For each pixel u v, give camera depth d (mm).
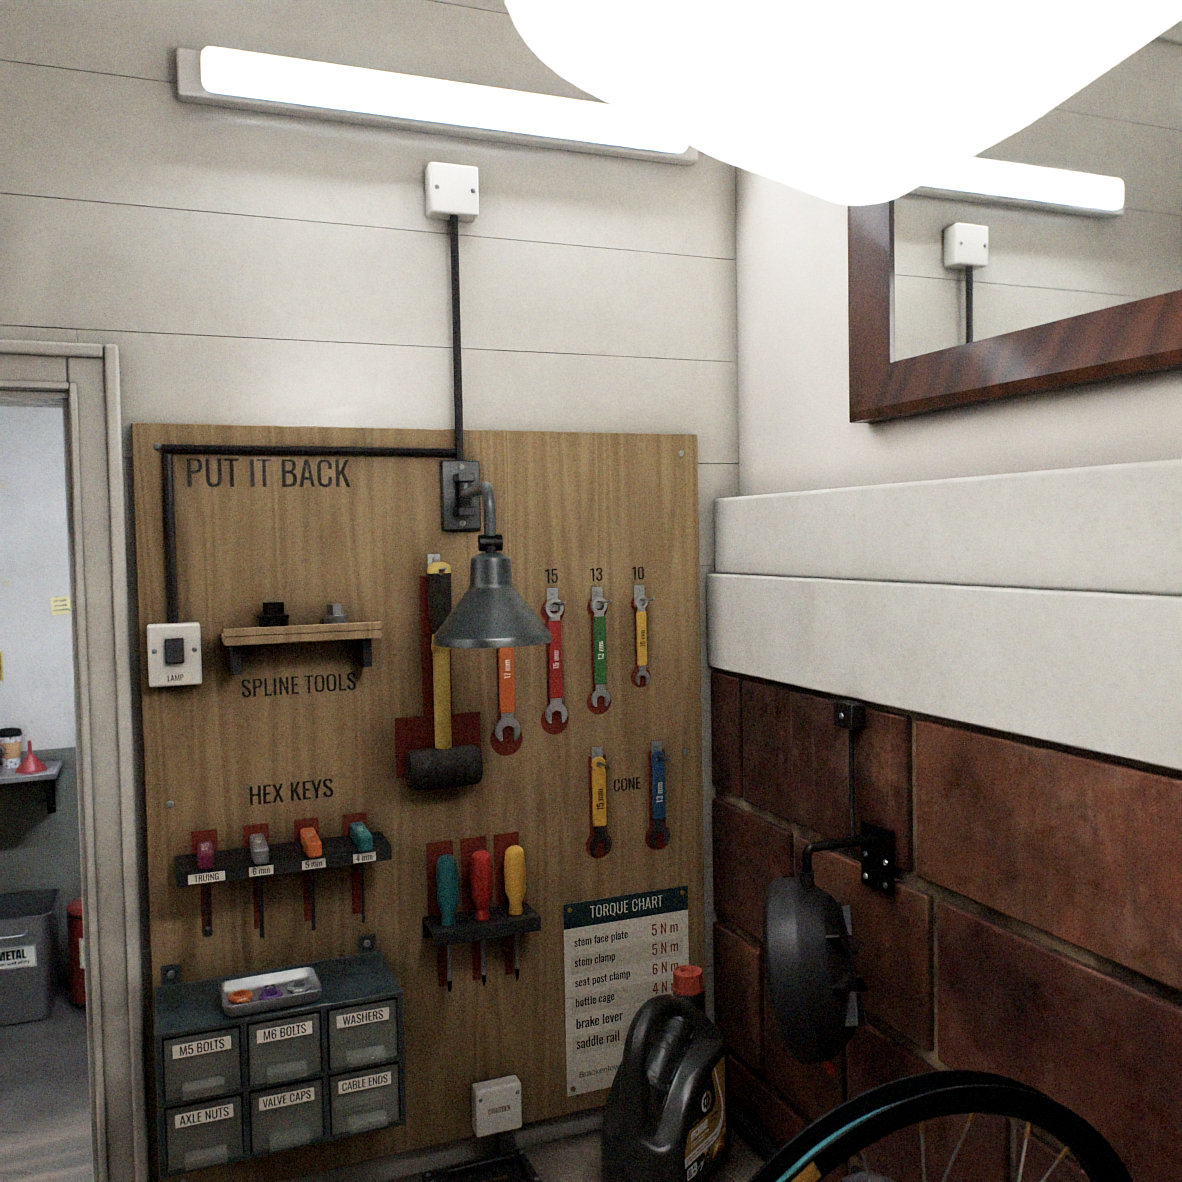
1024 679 1090
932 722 1236
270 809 1464
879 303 1358
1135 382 1032
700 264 1705
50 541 4488
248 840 1454
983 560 1160
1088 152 1059
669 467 1674
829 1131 723
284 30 1457
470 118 1500
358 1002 1368
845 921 1312
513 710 1579
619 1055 1673
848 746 1383
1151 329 983
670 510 1677
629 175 1654
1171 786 939
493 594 1266
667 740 1688
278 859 1396
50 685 4505
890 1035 1337
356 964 1478
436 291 1547
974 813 1171
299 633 1399
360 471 1495
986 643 1139
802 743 1483
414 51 1524
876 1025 1364
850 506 1380
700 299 1707
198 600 1420
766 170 678
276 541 1456
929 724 1237
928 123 605
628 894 1670
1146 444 1023
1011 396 1167
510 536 1580
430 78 1534
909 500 1271
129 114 1388
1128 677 972
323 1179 1527
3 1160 3246
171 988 1410
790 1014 1210
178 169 1413
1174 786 936
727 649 1665
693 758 1706
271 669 1458
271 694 1459
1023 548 1106
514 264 1589
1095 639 1005
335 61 1484
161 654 1377
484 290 1574
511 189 1584
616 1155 1491
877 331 1362
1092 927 1025
